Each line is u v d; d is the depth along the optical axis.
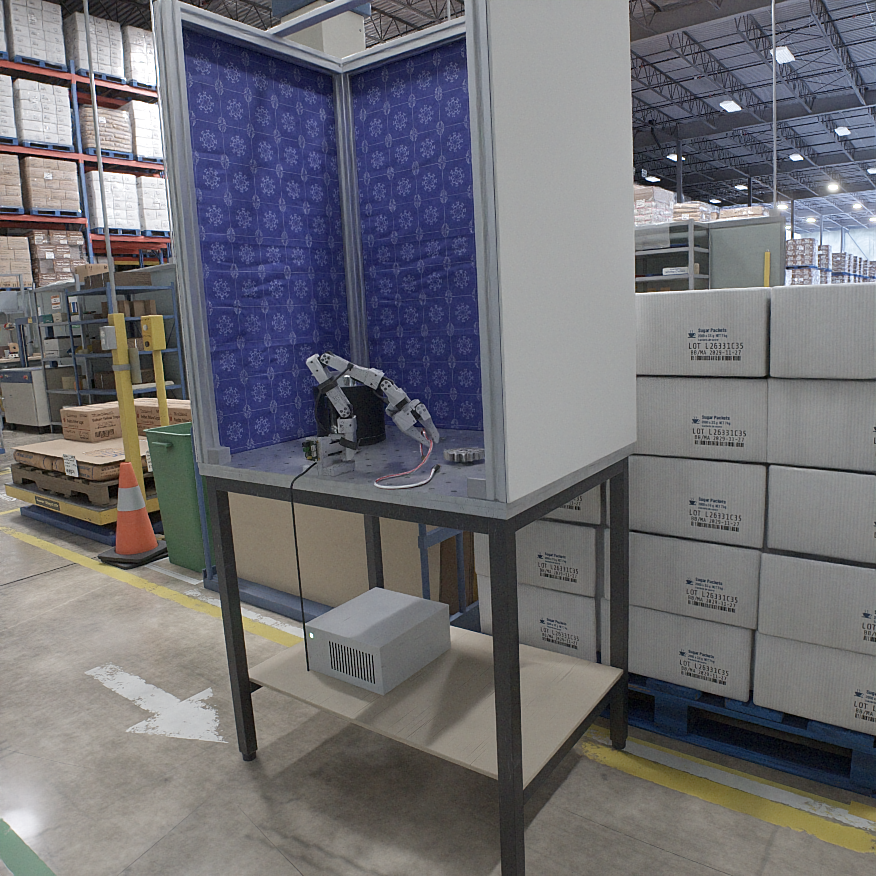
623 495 1.630
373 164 1.949
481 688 1.652
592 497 1.823
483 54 1.048
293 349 1.883
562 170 1.250
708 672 1.708
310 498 1.456
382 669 1.632
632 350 1.581
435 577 2.320
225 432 1.716
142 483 3.656
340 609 1.849
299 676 1.752
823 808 1.477
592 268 1.378
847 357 1.408
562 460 1.312
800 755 1.640
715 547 1.635
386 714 1.562
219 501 1.659
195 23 1.527
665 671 1.778
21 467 4.261
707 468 1.629
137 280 7.007
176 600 2.879
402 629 1.710
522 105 1.122
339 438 1.470
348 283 2.024
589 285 1.370
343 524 2.579
